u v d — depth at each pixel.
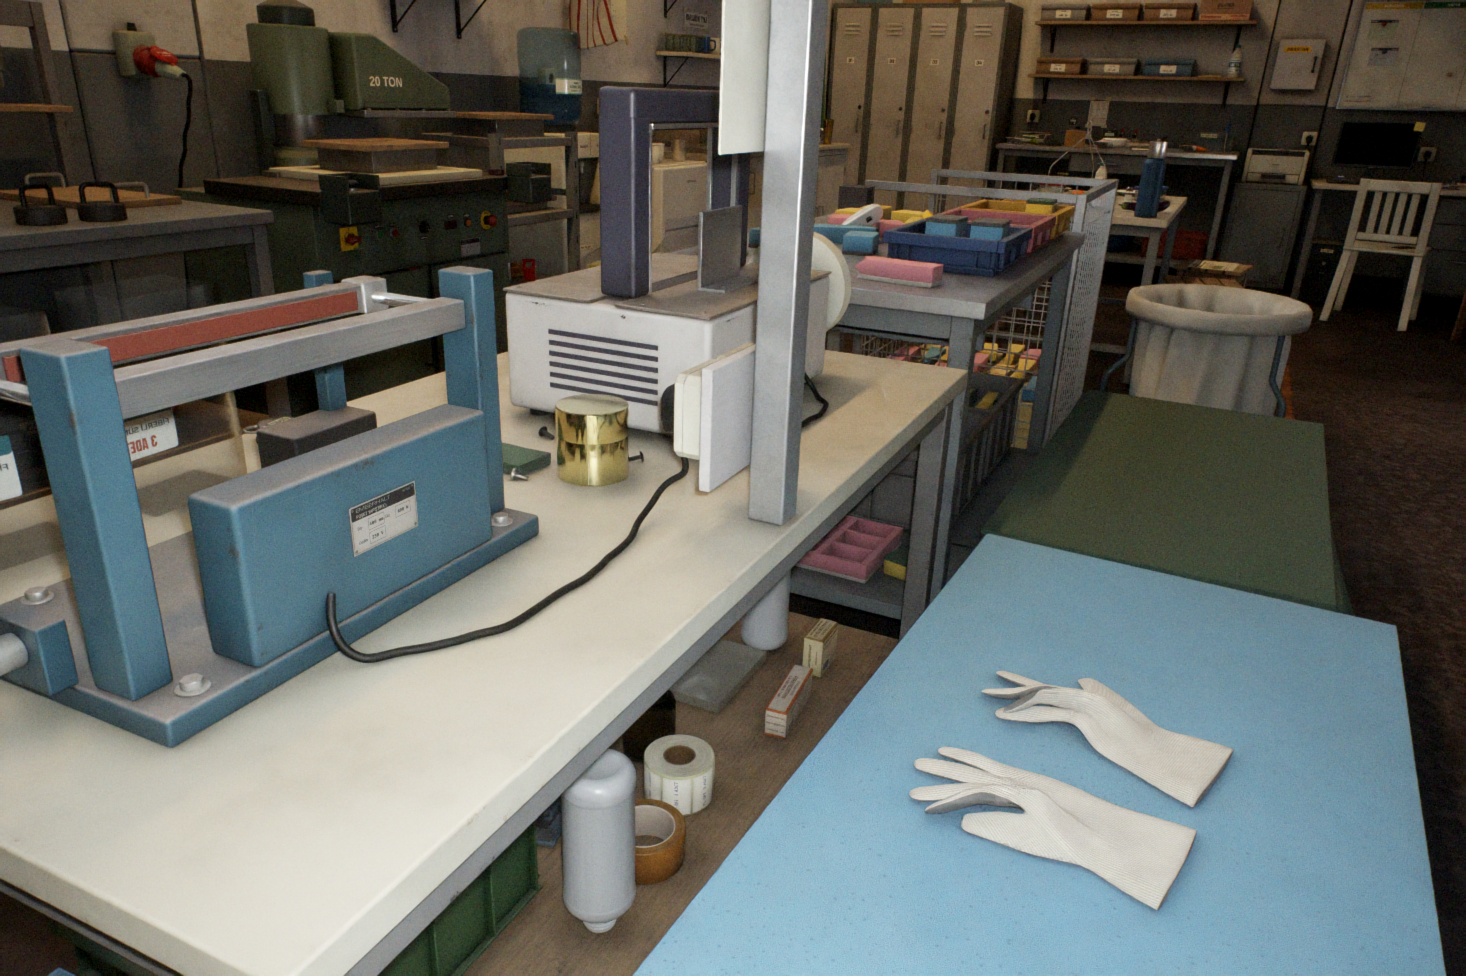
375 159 3.045
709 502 1.096
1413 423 4.173
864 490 1.323
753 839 0.841
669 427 1.015
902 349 3.432
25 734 0.677
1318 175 6.917
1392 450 3.829
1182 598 1.284
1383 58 6.562
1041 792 0.866
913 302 1.755
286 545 0.716
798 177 0.917
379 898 0.553
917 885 0.799
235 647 0.717
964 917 0.770
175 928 0.529
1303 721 1.036
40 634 0.664
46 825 0.597
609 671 0.771
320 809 0.616
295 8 3.121
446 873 0.604
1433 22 6.404
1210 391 2.561
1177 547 1.595
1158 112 7.207
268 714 0.705
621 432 1.124
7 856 0.582
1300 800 0.917
